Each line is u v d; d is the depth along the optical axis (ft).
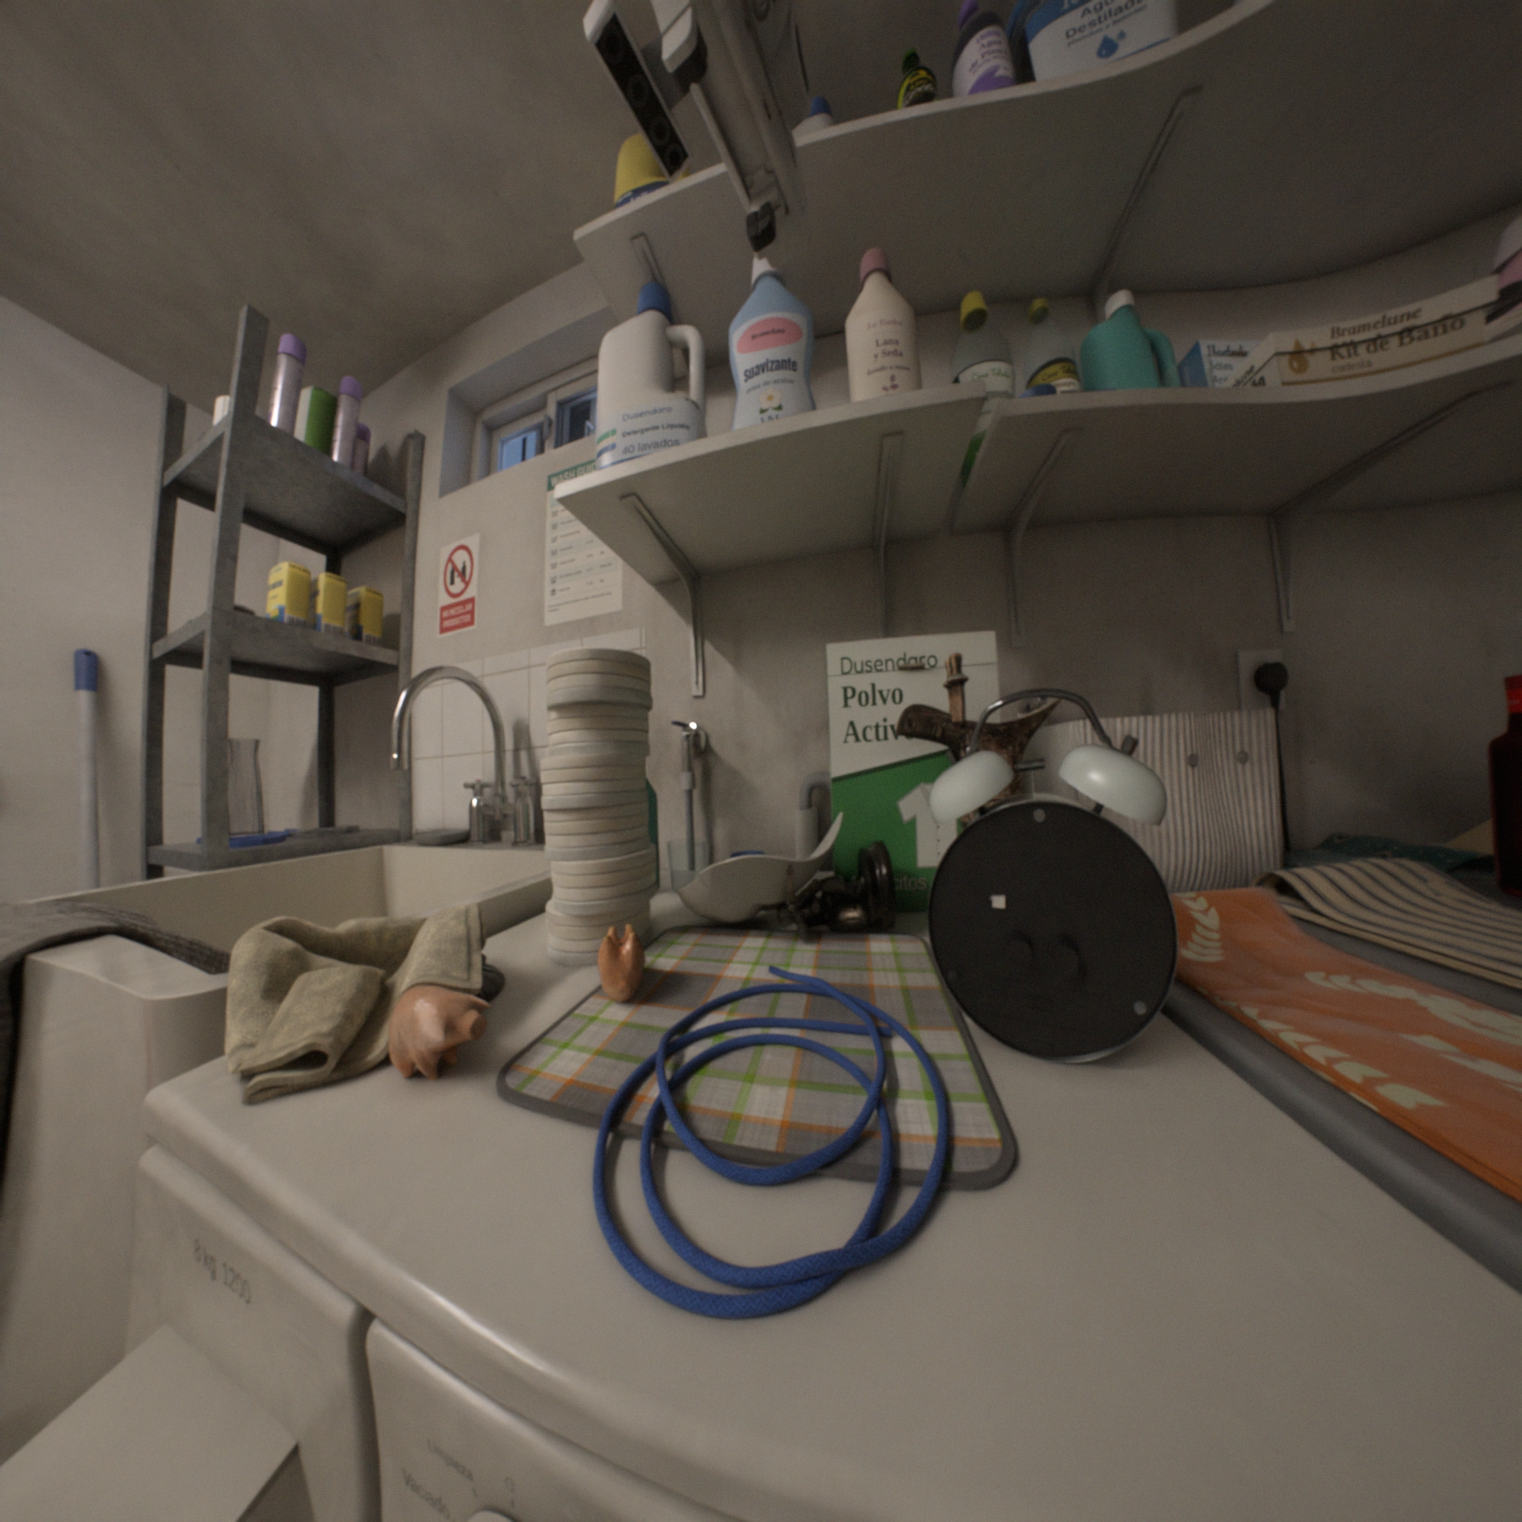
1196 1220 0.324
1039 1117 0.502
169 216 1.913
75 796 2.342
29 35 1.540
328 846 2.368
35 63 1.586
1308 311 1.588
